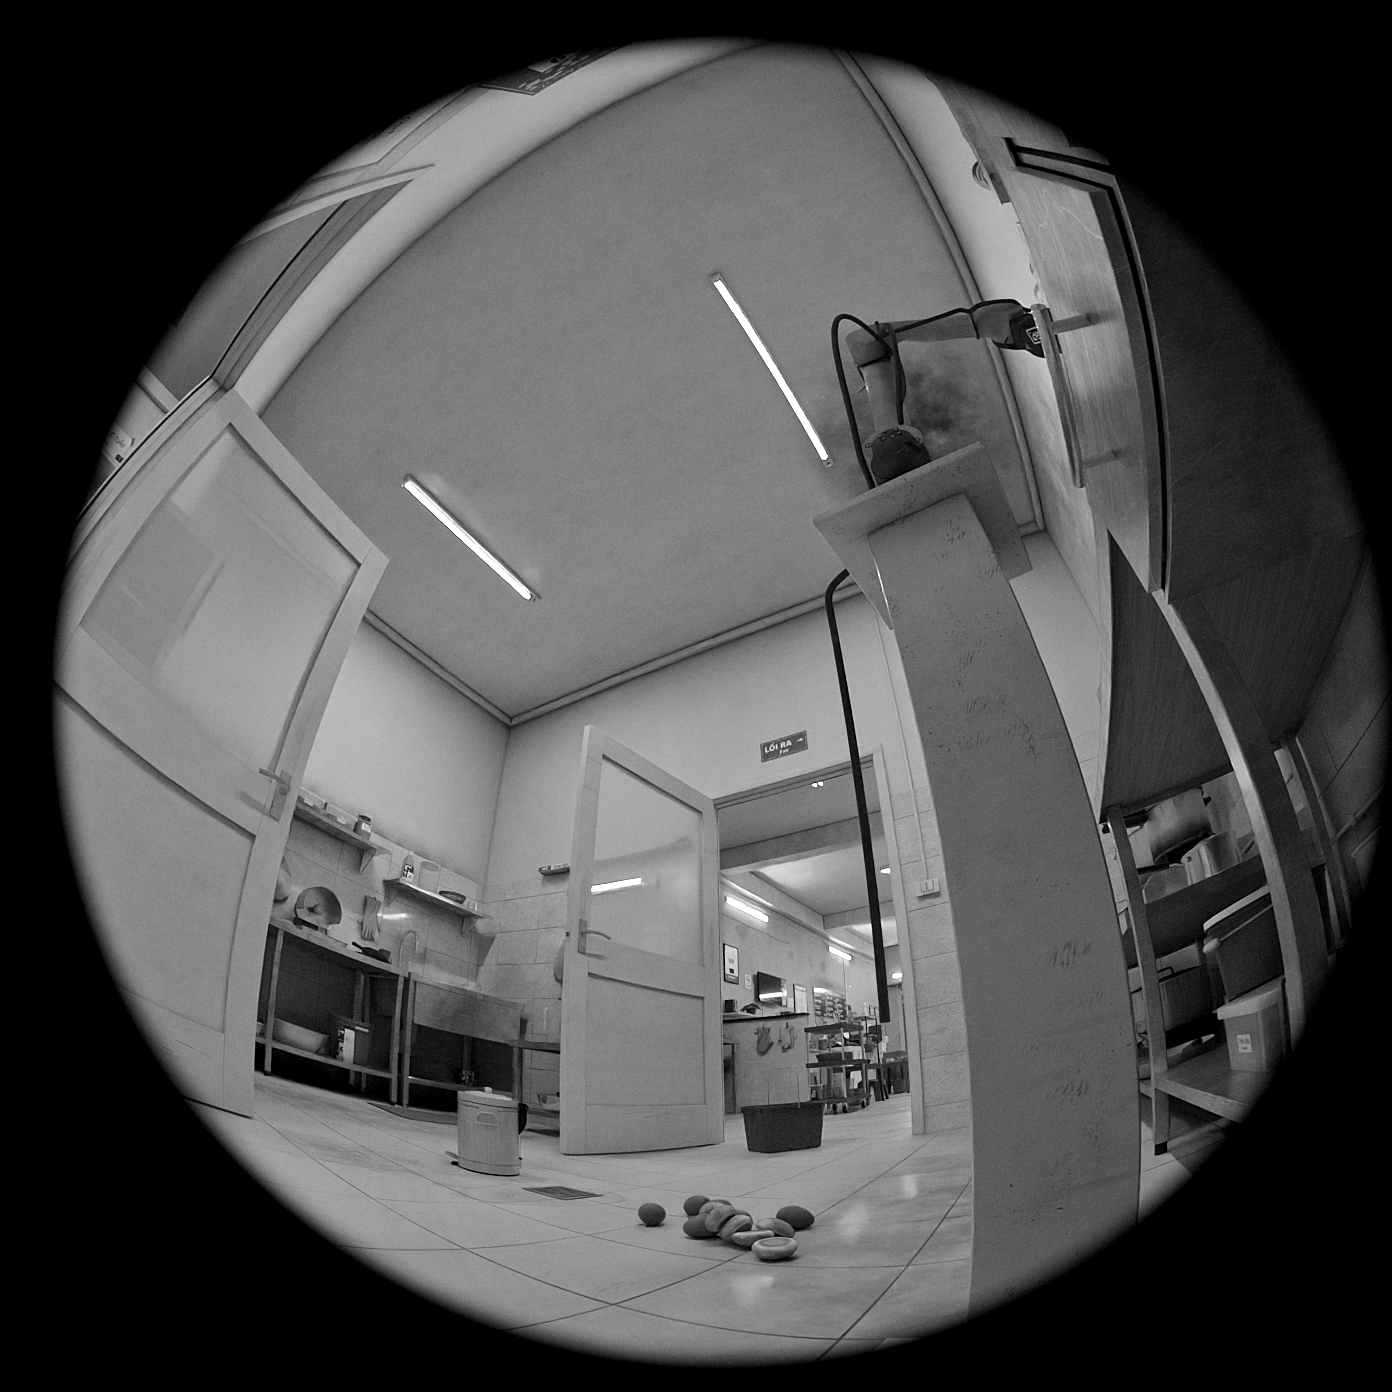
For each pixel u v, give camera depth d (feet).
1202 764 3.331
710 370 9.063
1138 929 3.163
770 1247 2.179
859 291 7.774
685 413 9.749
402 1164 3.476
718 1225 2.568
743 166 5.994
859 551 1.806
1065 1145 0.701
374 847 10.880
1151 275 0.669
